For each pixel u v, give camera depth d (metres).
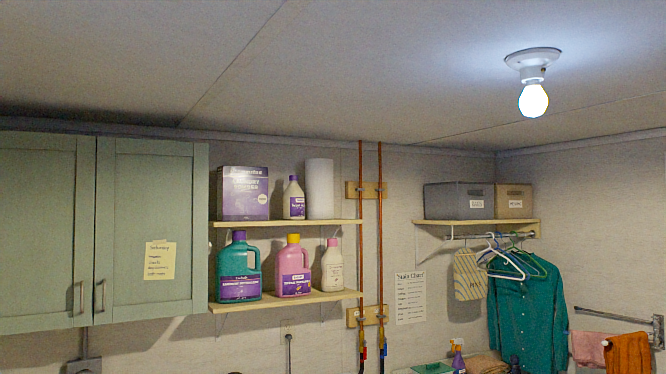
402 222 2.420
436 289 2.508
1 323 1.329
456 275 2.217
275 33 0.868
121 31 0.863
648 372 1.858
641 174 2.020
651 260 1.977
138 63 1.053
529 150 2.543
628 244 2.065
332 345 2.191
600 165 2.188
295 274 1.895
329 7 0.765
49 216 1.404
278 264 1.887
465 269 2.299
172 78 1.176
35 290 1.378
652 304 1.971
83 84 1.227
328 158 2.226
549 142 2.382
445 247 2.552
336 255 2.028
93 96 1.358
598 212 2.193
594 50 0.984
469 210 2.264
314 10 0.777
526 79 1.005
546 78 1.196
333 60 1.040
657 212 1.959
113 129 1.771
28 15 0.790
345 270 2.240
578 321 2.276
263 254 2.047
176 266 1.573
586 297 2.240
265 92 1.323
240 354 1.978
